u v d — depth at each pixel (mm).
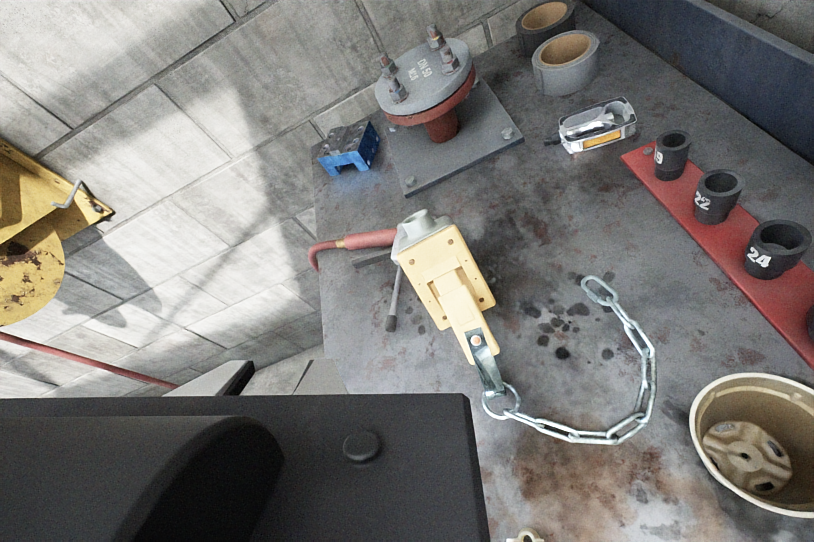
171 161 955
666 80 584
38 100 802
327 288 654
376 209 707
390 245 632
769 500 277
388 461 61
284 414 73
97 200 991
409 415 70
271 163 1010
